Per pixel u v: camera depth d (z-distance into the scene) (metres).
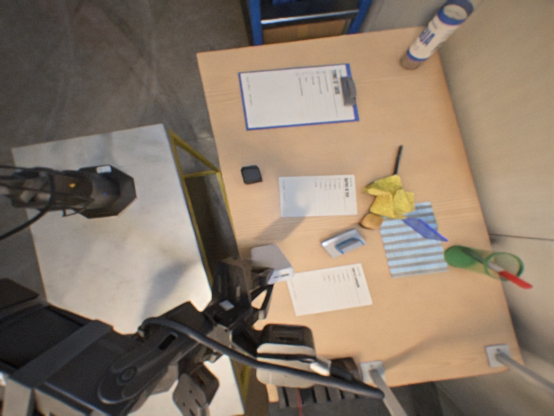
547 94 0.337
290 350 0.134
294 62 0.493
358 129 0.485
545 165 0.359
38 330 0.120
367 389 0.116
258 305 0.465
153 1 1.302
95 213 0.499
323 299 0.464
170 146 0.523
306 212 0.474
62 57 1.285
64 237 0.505
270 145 0.483
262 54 0.494
